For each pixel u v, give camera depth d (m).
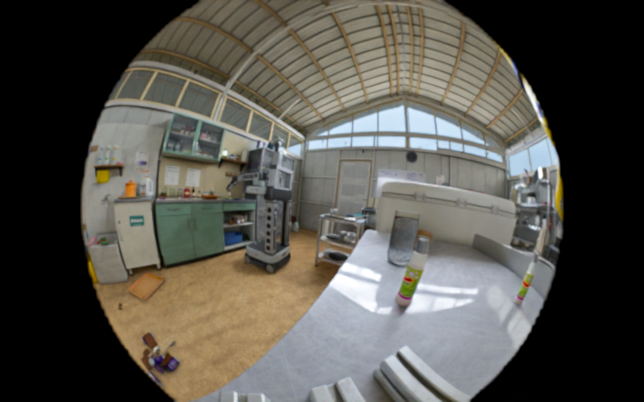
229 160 1.845
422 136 2.366
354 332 0.111
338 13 0.605
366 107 2.929
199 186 1.553
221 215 1.555
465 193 0.457
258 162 2.130
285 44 1.134
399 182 0.634
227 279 1.169
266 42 0.942
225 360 0.361
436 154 2.295
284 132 3.458
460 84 1.074
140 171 0.610
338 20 0.729
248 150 2.310
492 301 0.083
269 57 1.319
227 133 1.777
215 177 1.778
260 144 2.191
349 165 3.343
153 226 0.764
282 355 0.076
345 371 0.064
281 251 1.641
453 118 2.098
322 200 3.733
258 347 0.548
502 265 0.173
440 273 0.226
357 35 1.033
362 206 3.241
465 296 0.130
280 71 1.699
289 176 1.736
